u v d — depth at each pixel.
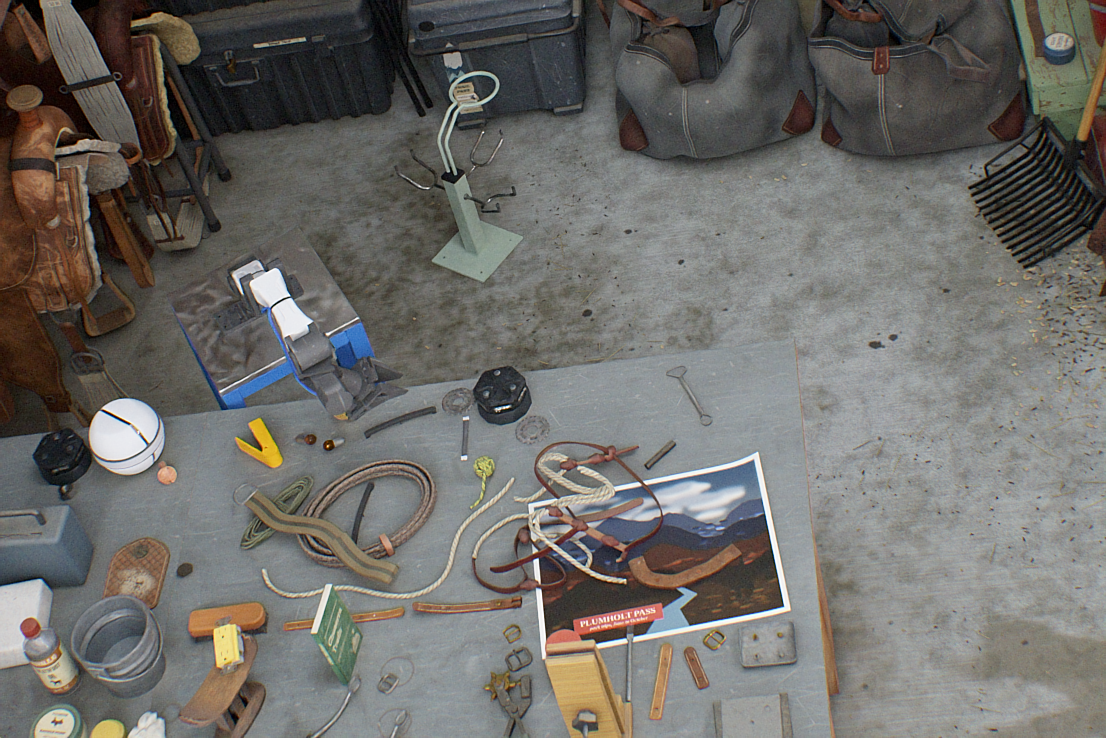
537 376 4.051
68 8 5.337
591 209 5.781
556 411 3.971
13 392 5.782
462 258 5.748
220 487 4.030
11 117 5.739
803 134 5.804
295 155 6.275
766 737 3.302
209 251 6.035
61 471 4.113
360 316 5.679
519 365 5.398
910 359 5.098
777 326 5.285
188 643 3.761
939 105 5.419
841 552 4.719
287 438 4.086
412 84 6.400
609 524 3.735
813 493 4.863
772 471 3.738
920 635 4.507
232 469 4.058
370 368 3.890
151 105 5.672
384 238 5.896
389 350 5.553
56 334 5.922
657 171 5.834
